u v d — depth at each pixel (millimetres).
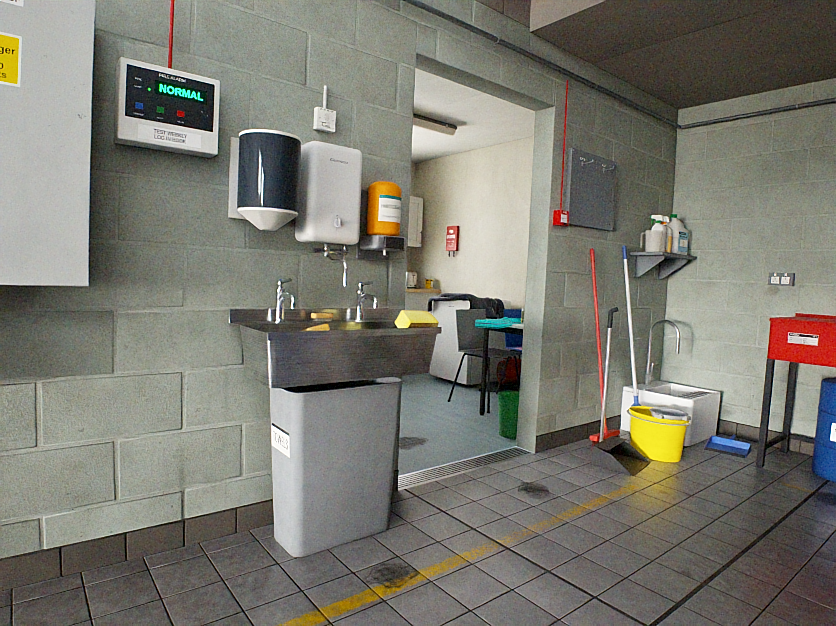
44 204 1430
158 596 1603
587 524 2242
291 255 2092
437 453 3095
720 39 2783
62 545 1663
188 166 1823
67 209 1466
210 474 1956
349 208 2067
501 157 5432
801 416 3332
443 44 2483
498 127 4868
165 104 1678
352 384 2227
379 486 2065
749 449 3302
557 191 3107
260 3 1926
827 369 3218
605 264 3487
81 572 1700
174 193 1800
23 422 1576
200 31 1804
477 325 3967
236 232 1947
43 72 1400
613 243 3529
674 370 4012
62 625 1433
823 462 2861
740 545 2082
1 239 1375
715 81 3364
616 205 3517
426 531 2129
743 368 3617
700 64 3122
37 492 1611
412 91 2393
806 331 2856
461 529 2158
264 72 1960
